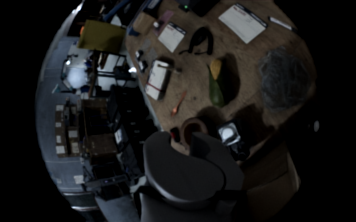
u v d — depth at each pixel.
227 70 0.363
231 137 0.288
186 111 0.471
